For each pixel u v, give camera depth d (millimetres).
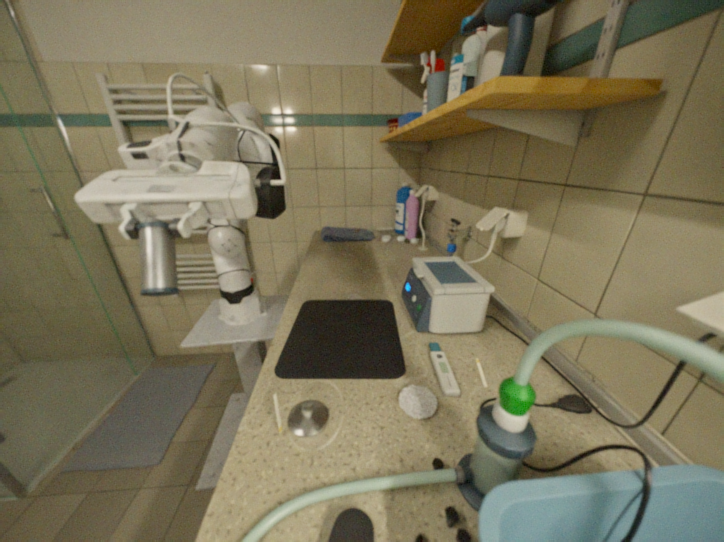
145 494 1118
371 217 1604
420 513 322
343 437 411
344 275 980
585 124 462
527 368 260
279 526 312
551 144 555
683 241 344
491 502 221
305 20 1216
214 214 352
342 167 1477
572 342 520
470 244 931
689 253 338
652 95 356
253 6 1185
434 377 522
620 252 425
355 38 1255
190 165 392
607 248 444
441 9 801
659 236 370
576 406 443
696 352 155
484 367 546
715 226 314
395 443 402
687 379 344
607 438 406
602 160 447
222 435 1342
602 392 448
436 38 996
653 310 380
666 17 353
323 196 1534
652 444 373
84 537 991
